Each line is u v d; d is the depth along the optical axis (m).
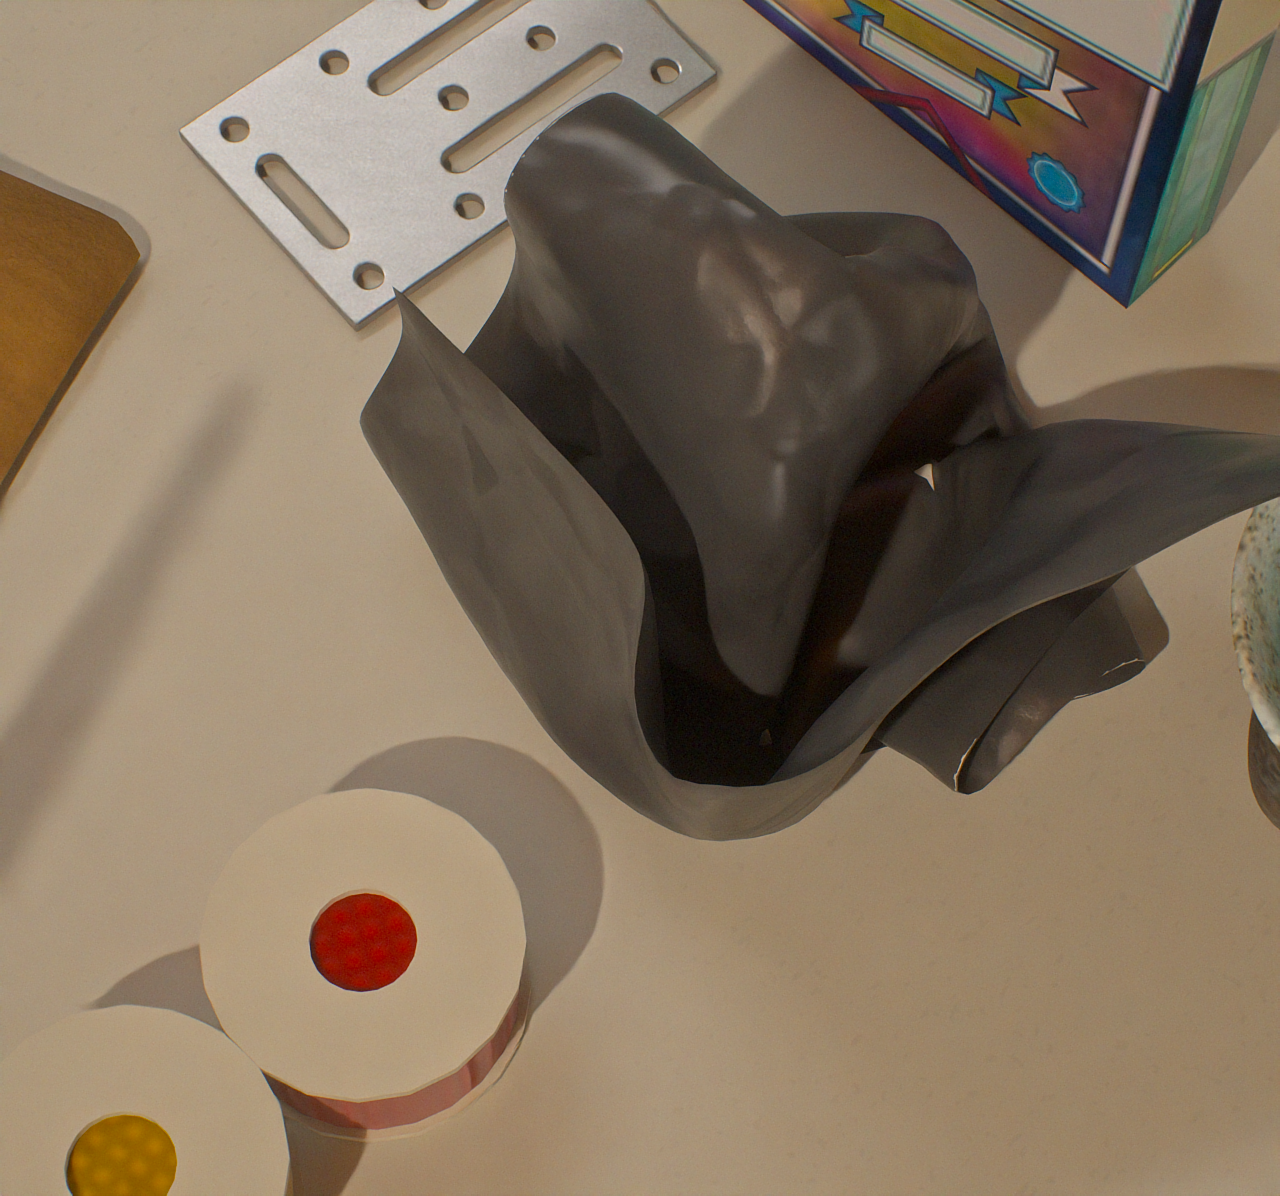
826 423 0.448
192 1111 0.453
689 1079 0.482
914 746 0.491
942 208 0.545
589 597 0.465
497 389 0.449
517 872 0.495
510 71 0.553
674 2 0.562
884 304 0.448
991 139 0.530
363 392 0.530
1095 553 0.436
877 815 0.500
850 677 0.499
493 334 0.495
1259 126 0.552
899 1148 0.478
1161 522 0.435
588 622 0.468
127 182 0.546
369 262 0.537
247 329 0.534
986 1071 0.483
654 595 0.473
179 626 0.512
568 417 0.485
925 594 0.495
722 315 0.445
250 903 0.466
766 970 0.489
